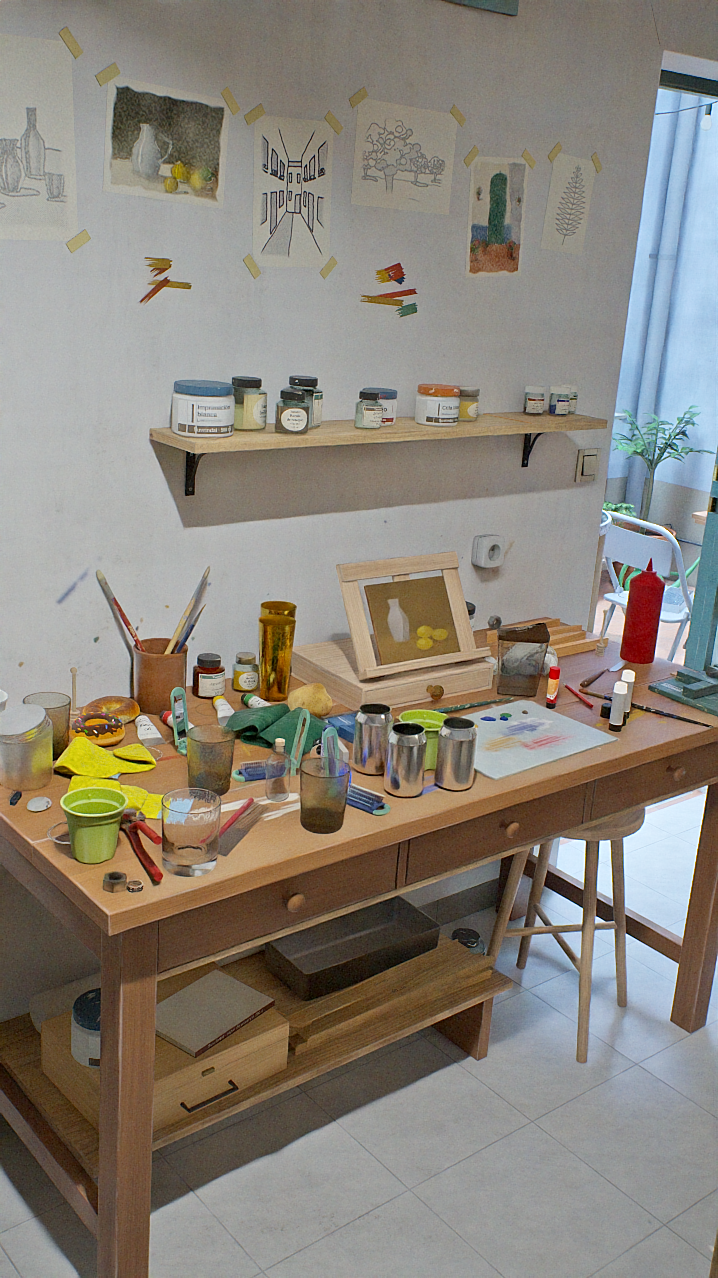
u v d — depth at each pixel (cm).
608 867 361.5
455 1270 217.3
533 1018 288.5
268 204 233.3
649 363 660.6
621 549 452.9
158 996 234.3
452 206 261.2
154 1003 182.2
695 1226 231.2
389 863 206.8
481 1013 268.6
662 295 649.7
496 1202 233.0
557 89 270.5
